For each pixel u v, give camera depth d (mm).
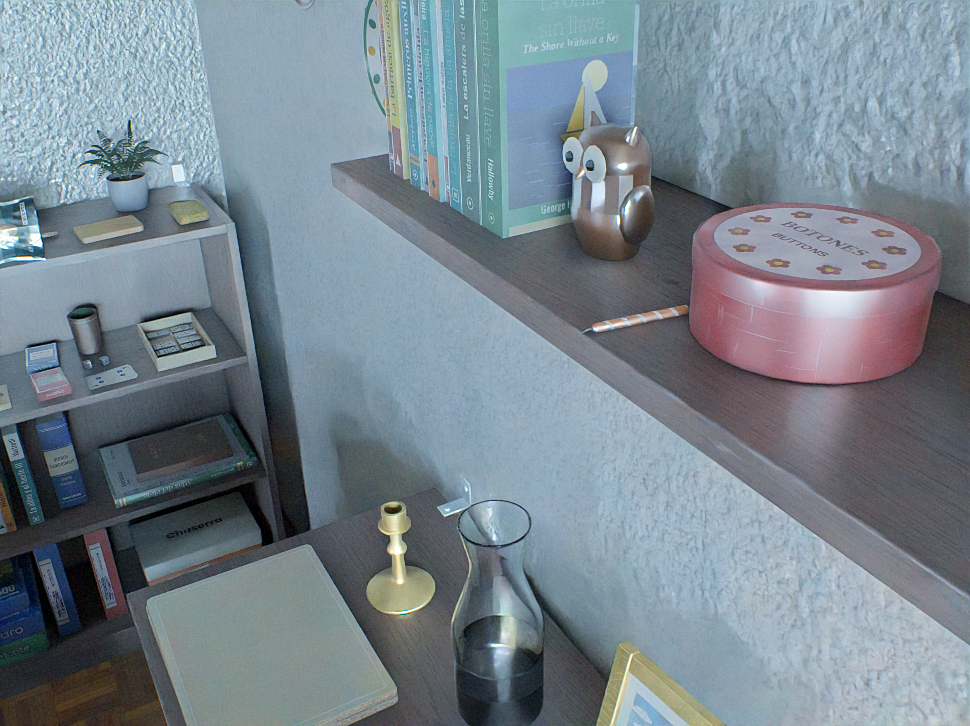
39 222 1971
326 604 1171
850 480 418
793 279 475
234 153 2081
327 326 1788
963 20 531
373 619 1179
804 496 419
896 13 566
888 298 468
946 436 446
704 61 720
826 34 615
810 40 627
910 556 374
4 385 1965
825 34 616
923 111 567
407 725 1035
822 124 636
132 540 2460
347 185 838
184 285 2252
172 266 2219
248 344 2061
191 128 2153
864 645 729
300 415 2162
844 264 489
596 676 1088
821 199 654
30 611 2105
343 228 1562
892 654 705
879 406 471
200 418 2414
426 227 713
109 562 2168
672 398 488
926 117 566
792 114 657
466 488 1368
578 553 1114
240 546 2324
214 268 2152
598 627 1117
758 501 797
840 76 614
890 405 472
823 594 755
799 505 423
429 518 1353
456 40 673
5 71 1929
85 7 1952
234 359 2066
